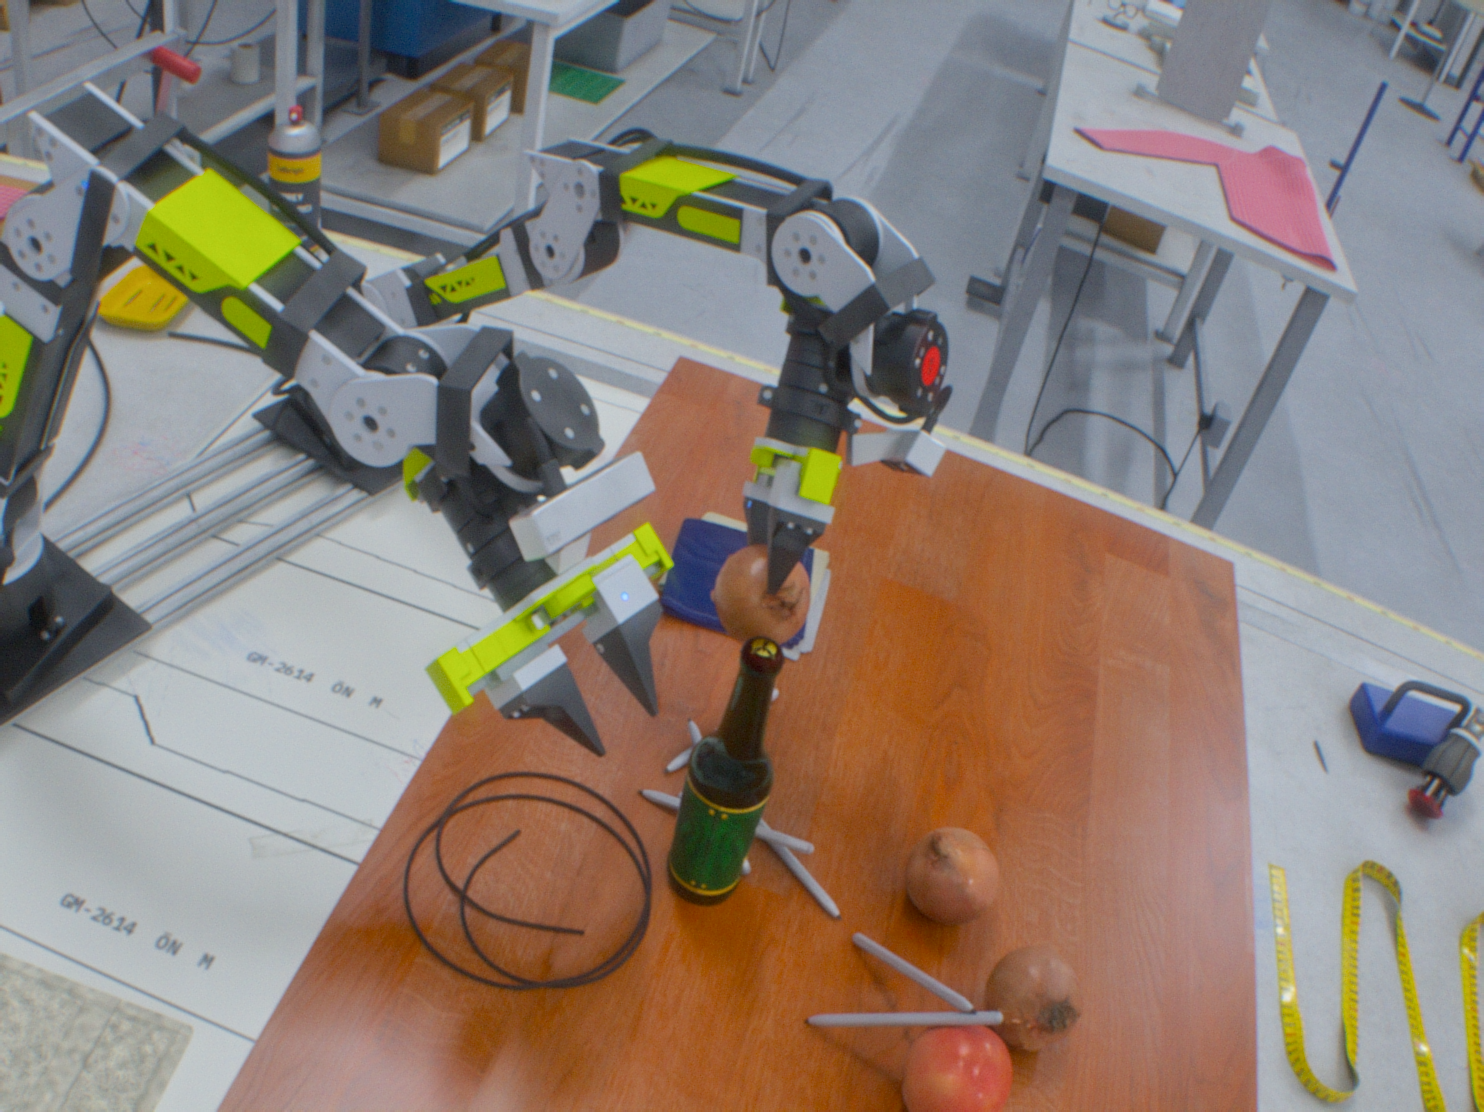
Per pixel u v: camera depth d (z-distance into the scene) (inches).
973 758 44.92
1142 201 97.87
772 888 39.27
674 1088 34.16
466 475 27.88
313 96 141.39
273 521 45.73
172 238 25.65
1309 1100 38.19
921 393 33.86
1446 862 47.21
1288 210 106.46
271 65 153.65
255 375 51.70
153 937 33.72
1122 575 54.72
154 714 38.74
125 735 37.96
